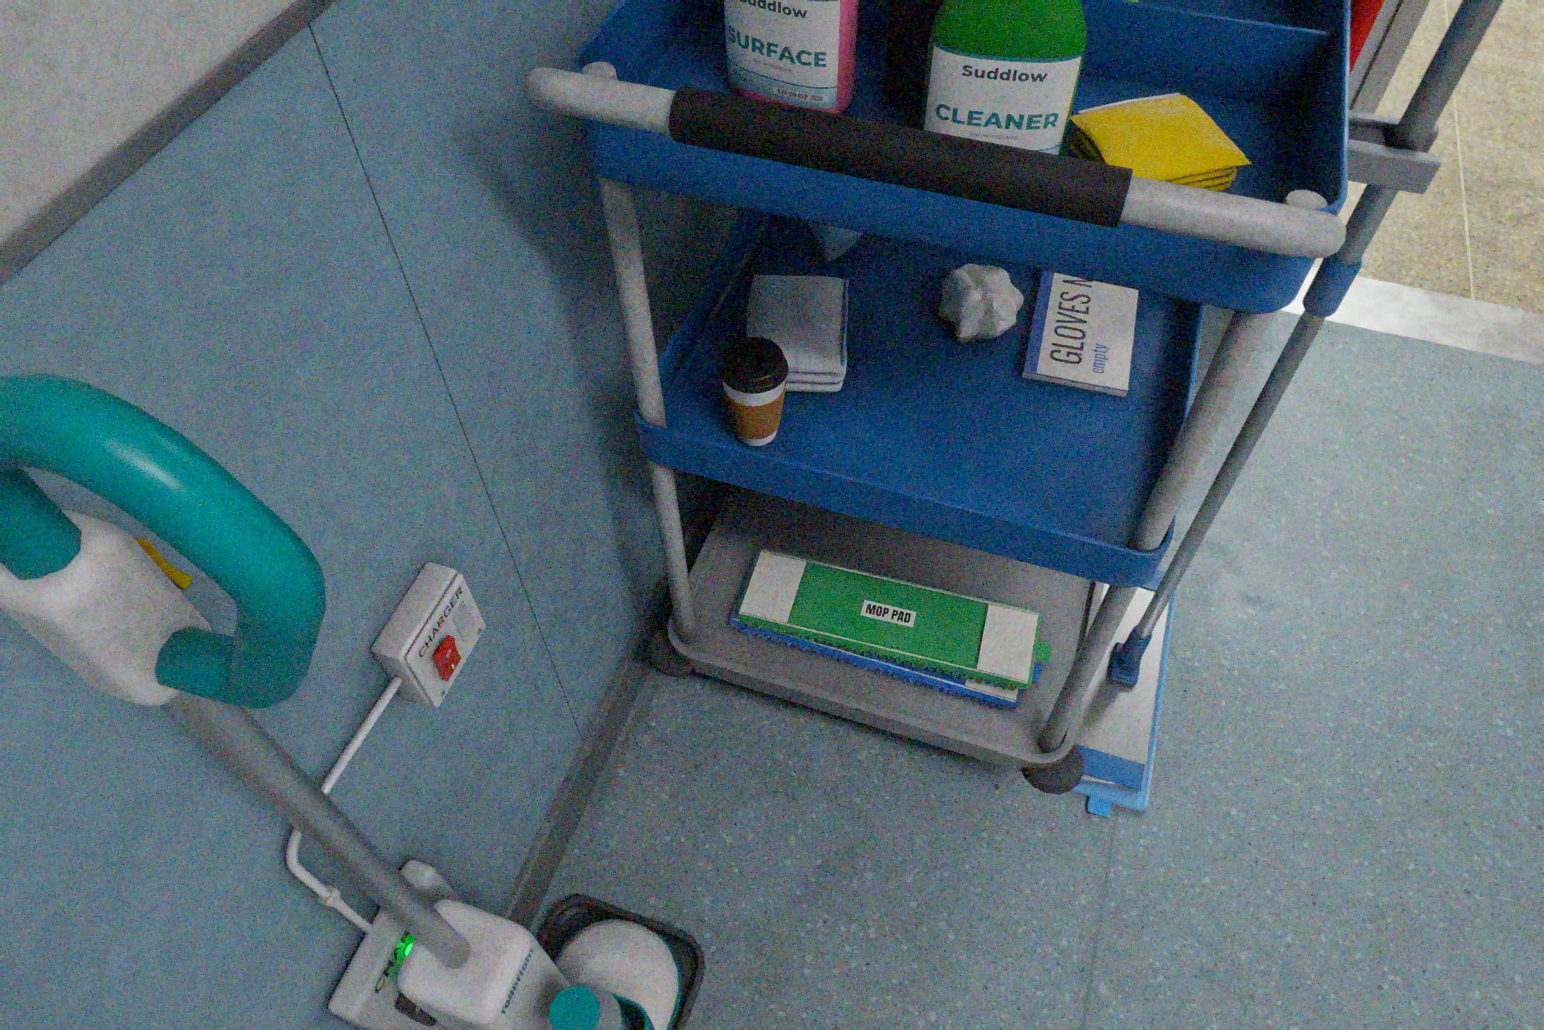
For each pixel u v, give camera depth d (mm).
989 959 1293
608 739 1437
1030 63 687
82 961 604
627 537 1328
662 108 600
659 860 1372
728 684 1527
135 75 492
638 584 1421
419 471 818
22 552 362
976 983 1276
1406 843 1372
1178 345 1140
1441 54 751
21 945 557
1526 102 2408
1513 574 1624
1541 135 2329
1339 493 1725
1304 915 1319
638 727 1488
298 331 644
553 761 1279
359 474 743
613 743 1464
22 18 434
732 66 819
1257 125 806
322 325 664
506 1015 854
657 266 1188
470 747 1039
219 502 293
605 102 609
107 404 281
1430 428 1808
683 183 760
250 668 363
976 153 559
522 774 1192
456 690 977
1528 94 2428
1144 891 1340
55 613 373
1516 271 2053
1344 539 1668
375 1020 914
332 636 762
